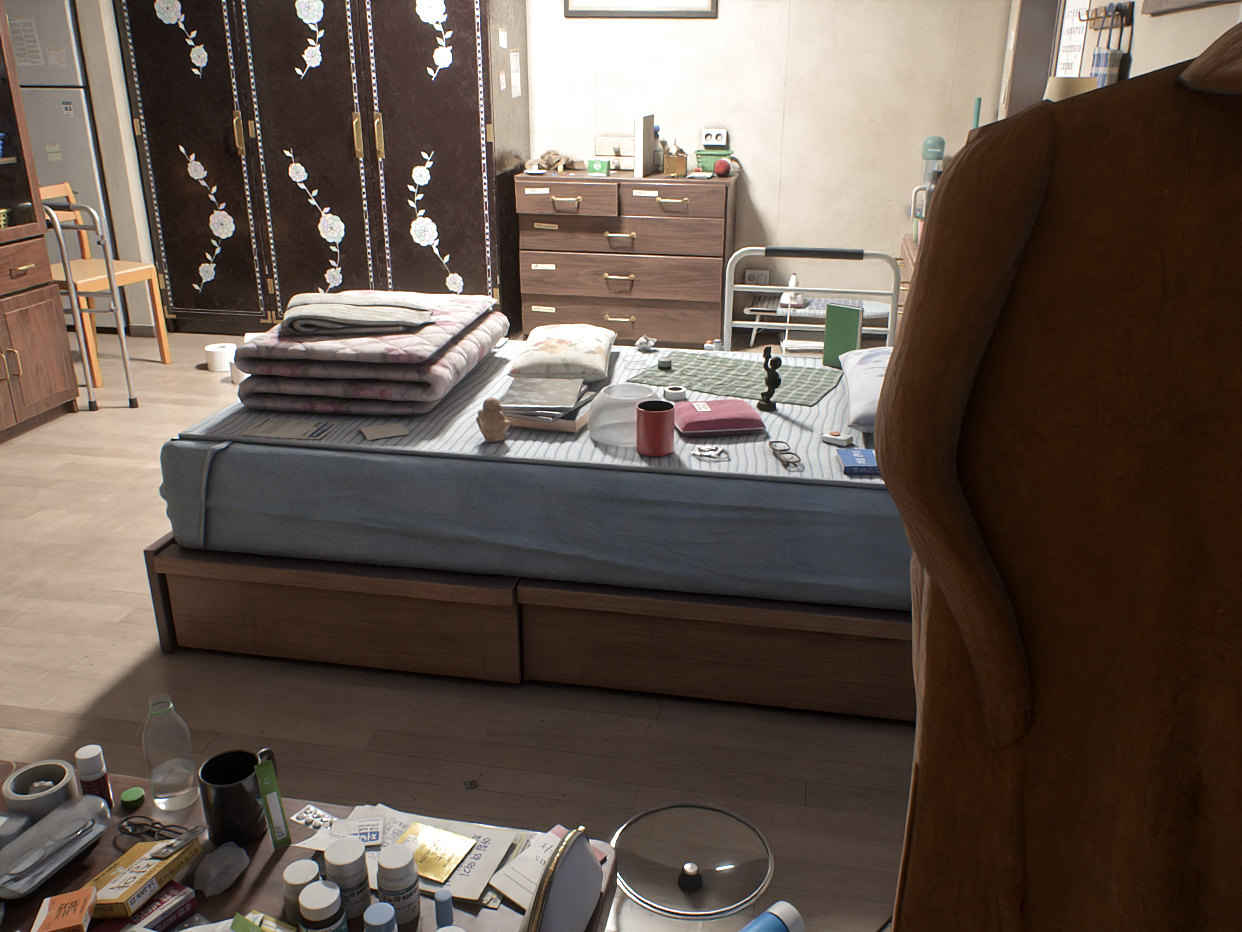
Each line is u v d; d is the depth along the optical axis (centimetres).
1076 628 57.6
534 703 232.0
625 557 220.7
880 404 56.9
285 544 235.1
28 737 219.6
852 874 183.6
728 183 477.2
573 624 230.2
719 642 225.0
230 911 132.1
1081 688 58.9
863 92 496.6
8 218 391.2
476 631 233.0
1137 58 263.4
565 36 512.6
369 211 498.5
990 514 57.2
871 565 211.9
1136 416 52.1
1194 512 52.2
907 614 215.1
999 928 66.4
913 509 56.2
